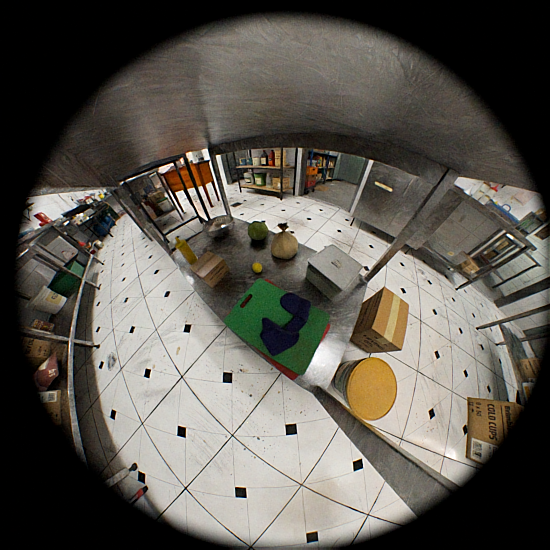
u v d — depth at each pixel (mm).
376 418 265
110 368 399
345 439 347
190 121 113
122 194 310
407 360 551
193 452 272
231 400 462
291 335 433
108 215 1779
